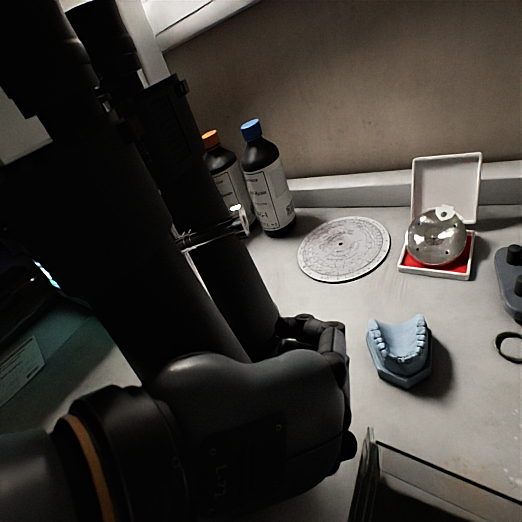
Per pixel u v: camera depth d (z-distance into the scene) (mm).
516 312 291
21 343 626
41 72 142
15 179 122
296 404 134
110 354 494
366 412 289
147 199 161
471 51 388
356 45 450
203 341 201
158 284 173
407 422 271
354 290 408
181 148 256
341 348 171
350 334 359
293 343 231
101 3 194
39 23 138
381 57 442
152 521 85
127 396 103
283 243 551
